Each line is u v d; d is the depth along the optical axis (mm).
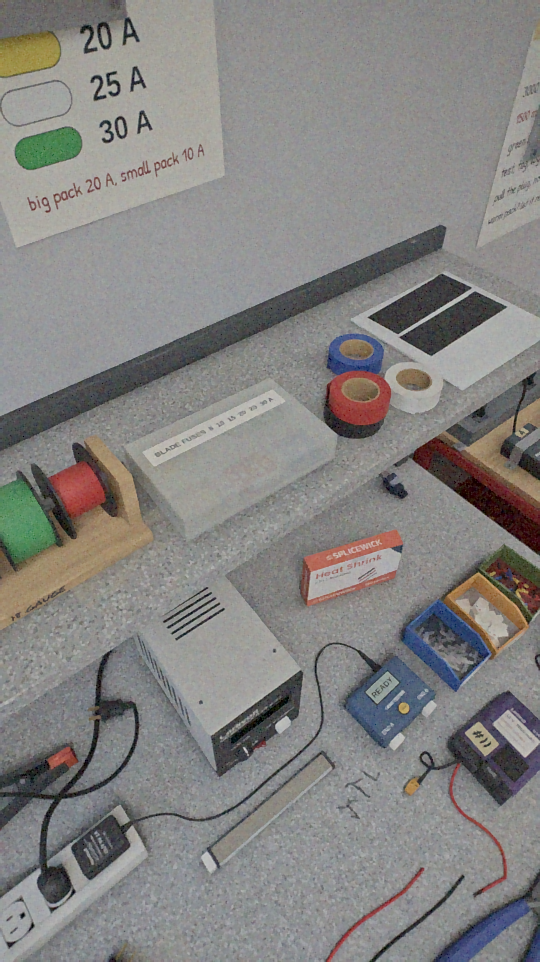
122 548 498
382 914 671
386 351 699
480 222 915
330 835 721
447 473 1469
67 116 464
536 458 1056
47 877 617
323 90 599
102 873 664
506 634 886
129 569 498
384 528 1028
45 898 643
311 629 901
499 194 900
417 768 772
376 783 760
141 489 556
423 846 714
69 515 473
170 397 643
